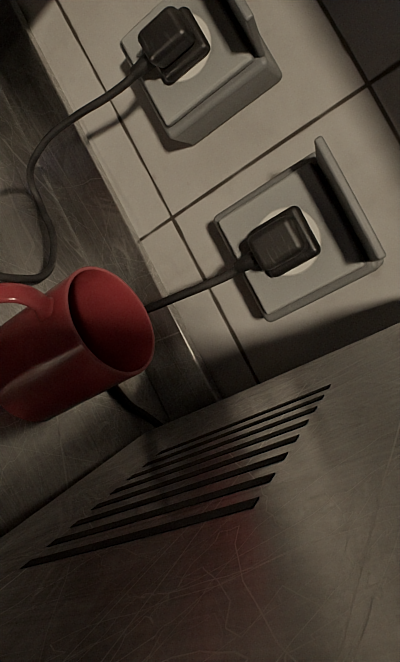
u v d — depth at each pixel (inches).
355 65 14.22
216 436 10.24
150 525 6.74
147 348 13.80
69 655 4.21
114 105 18.09
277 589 3.68
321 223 13.55
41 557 7.76
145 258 18.33
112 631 4.28
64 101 18.51
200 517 6.03
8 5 18.57
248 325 17.56
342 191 11.39
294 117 15.34
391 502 4.07
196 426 12.78
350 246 13.33
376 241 11.29
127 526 7.22
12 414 13.54
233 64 13.68
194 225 17.68
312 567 3.73
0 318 14.72
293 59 14.97
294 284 14.26
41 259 17.29
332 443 6.27
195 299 18.29
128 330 14.48
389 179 14.50
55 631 4.84
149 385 19.16
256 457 7.39
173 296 15.08
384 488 4.38
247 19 11.50
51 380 12.34
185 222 17.81
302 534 4.33
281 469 6.30
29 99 19.05
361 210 11.31
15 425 13.54
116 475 11.66
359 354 11.05
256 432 8.85
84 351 11.54
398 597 2.91
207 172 17.03
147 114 17.57
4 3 18.64
